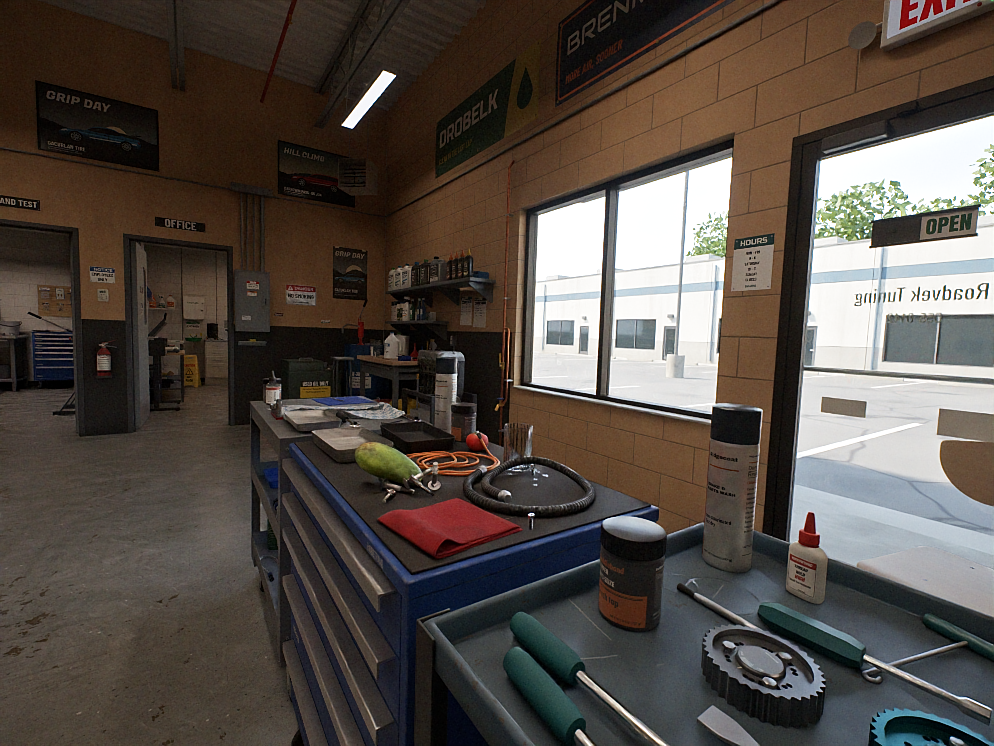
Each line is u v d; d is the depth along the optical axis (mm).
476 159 4328
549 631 467
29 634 1718
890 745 351
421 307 4768
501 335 4021
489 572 634
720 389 2367
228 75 5184
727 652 454
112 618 1827
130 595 1985
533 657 462
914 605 557
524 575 676
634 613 504
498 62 4003
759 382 2205
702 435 2454
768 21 2149
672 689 425
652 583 504
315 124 5665
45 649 1642
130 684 1496
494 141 4066
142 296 5367
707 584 612
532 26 3605
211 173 5167
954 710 411
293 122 5593
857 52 1866
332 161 5878
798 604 572
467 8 4230
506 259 3857
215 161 5179
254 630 1783
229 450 4370
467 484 874
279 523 1376
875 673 453
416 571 583
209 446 4491
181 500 3082
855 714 403
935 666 468
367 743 712
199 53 5019
